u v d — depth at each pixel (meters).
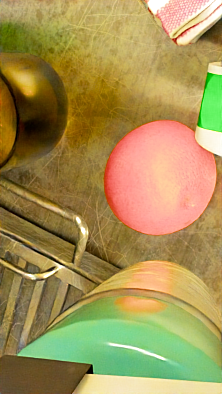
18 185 0.502
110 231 0.514
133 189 0.411
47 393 0.061
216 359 0.124
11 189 0.503
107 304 0.147
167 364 0.116
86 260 0.514
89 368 0.075
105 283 0.209
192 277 0.262
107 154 0.491
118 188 0.419
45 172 0.525
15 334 0.603
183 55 0.436
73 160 0.508
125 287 0.170
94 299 0.166
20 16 0.487
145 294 0.164
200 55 0.430
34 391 0.062
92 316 0.129
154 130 0.412
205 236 0.474
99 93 0.477
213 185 0.424
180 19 0.398
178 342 0.118
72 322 0.127
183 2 0.398
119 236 0.511
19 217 0.550
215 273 0.480
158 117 0.460
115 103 0.473
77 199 0.519
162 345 0.117
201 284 0.264
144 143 0.408
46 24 0.479
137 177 0.408
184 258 0.489
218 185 0.455
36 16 0.480
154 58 0.446
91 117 0.487
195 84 0.438
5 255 0.540
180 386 0.069
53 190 0.528
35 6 0.478
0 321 0.607
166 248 0.494
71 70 0.482
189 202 0.418
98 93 0.477
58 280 0.554
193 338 0.127
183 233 0.482
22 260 0.531
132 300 0.152
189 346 0.118
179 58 0.438
